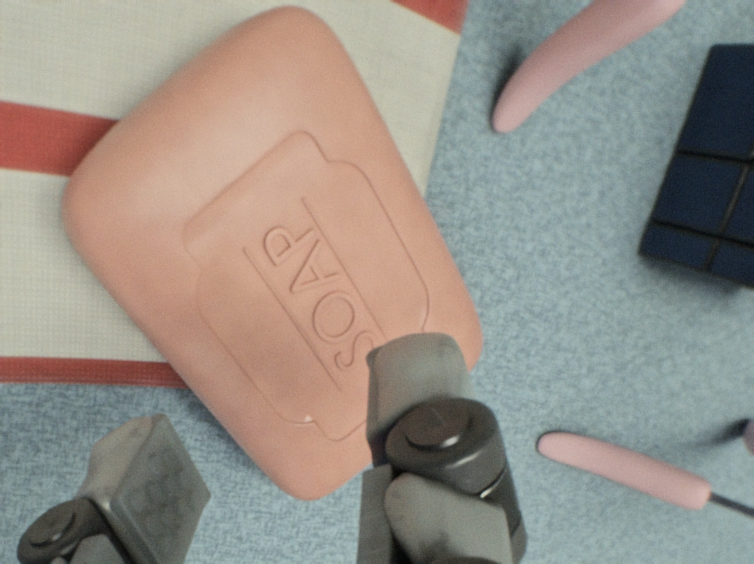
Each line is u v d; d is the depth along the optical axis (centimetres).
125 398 16.9
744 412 26.3
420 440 7.9
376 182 13.6
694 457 26.3
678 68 18.1
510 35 16.1
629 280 21.0
